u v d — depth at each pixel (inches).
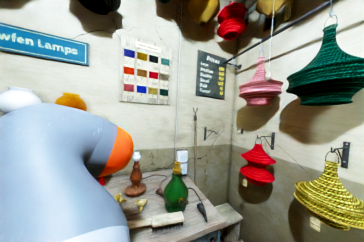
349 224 18.03
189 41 42.66
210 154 49.45
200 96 45.85
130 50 34.72
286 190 33.97
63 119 7.48
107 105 33.76
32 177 4.92
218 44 47.77
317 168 28.38
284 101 35.04
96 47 31.96
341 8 25.71
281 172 35.24
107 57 33.08
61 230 4.23
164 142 41.16
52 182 5.08
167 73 39.61
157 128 39.89
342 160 23.84
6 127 5.78
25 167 5.04
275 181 36.66
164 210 23.62
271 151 37.97
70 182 5.45
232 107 52.80
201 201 26.35
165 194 23.03
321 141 27.90
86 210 5.00
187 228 20.03
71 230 4.33
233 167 52.19
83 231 4.47
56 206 4.63
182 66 42.15
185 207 24.29
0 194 4.43
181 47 41.58
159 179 35.04
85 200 5.27
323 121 27.69
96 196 5.78
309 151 29.75
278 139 36.22
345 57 18.42
